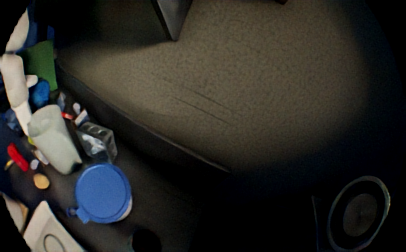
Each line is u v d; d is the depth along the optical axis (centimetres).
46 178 10.5
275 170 27.1
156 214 22.3
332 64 10.3
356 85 8.3
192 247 43.4
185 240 19.3
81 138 21.4
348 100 11.0
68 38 24.4
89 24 19.2
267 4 10.2
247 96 20.4
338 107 13.1
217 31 15.8
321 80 13.0
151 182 28.2
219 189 39.8
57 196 11.2
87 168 16.2
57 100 23.4
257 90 19.2
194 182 31.7
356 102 9.7
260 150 25.5
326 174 21.4
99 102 28.1
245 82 19.2
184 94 24.3
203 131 27.9
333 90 12.4
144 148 30.8
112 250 10.9
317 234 8.5
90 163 23.5
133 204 21.9
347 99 11.1
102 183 16.1
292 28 10.9
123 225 16.9
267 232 42.6
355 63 6.4
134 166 29.5
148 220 20.4
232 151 28.3
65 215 9.7
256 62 16.7
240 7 12.2
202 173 28.0
